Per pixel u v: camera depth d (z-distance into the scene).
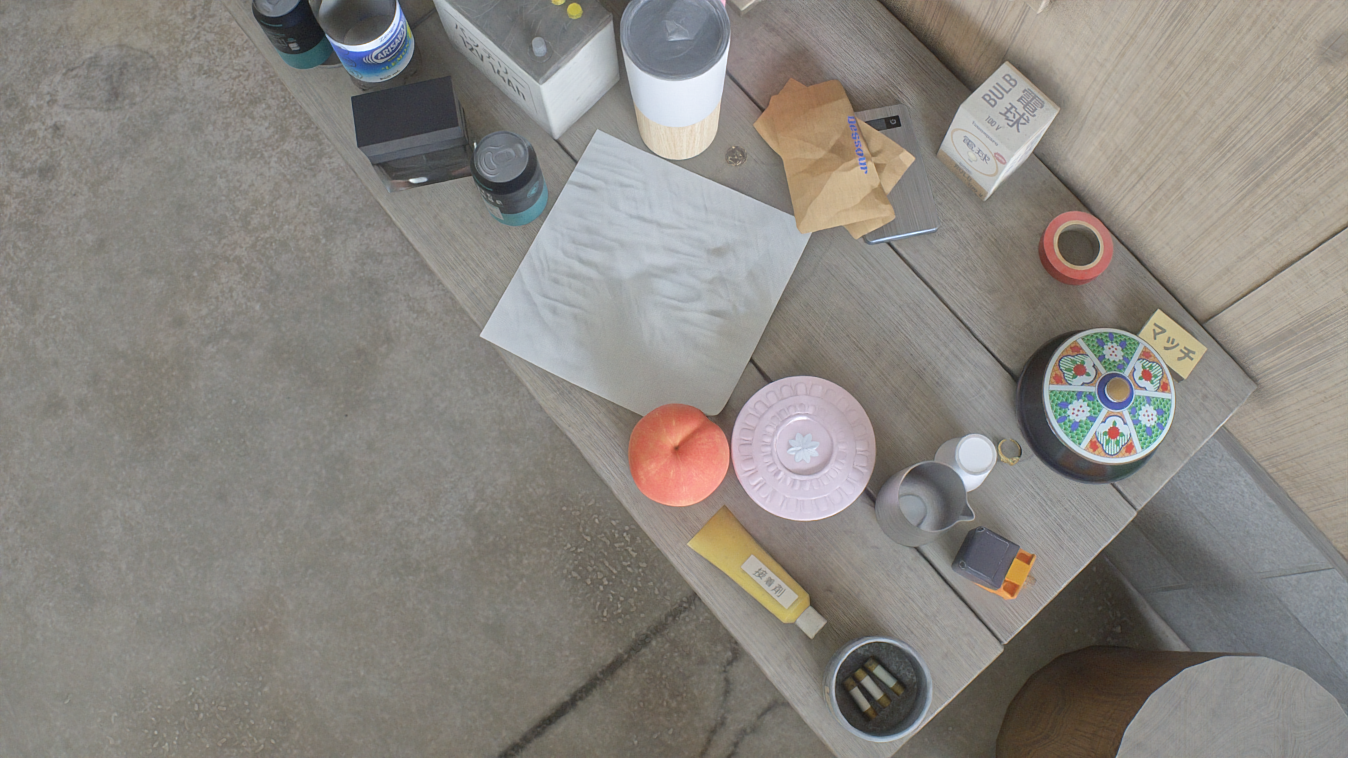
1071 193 1.116
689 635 1.697
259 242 1.909
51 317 1.877
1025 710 1.577
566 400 1.067
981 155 1.055
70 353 1.856
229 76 2.007
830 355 1.073
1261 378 1.046
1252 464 1.156
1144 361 0.994
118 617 1.721
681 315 1.086
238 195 1.936
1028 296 1.085
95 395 1.833
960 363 1.068
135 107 1.994
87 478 1.790
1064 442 0.981
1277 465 1.120
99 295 1.886
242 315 1.870
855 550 1.017
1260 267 0.944
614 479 1.043
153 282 1.891
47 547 1.757
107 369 1.846
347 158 1.148
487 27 1.042
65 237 1.921
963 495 0.940
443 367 1.835
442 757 1.650
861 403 1.059
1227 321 1.036
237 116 1.982
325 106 1.166
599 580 1.726
